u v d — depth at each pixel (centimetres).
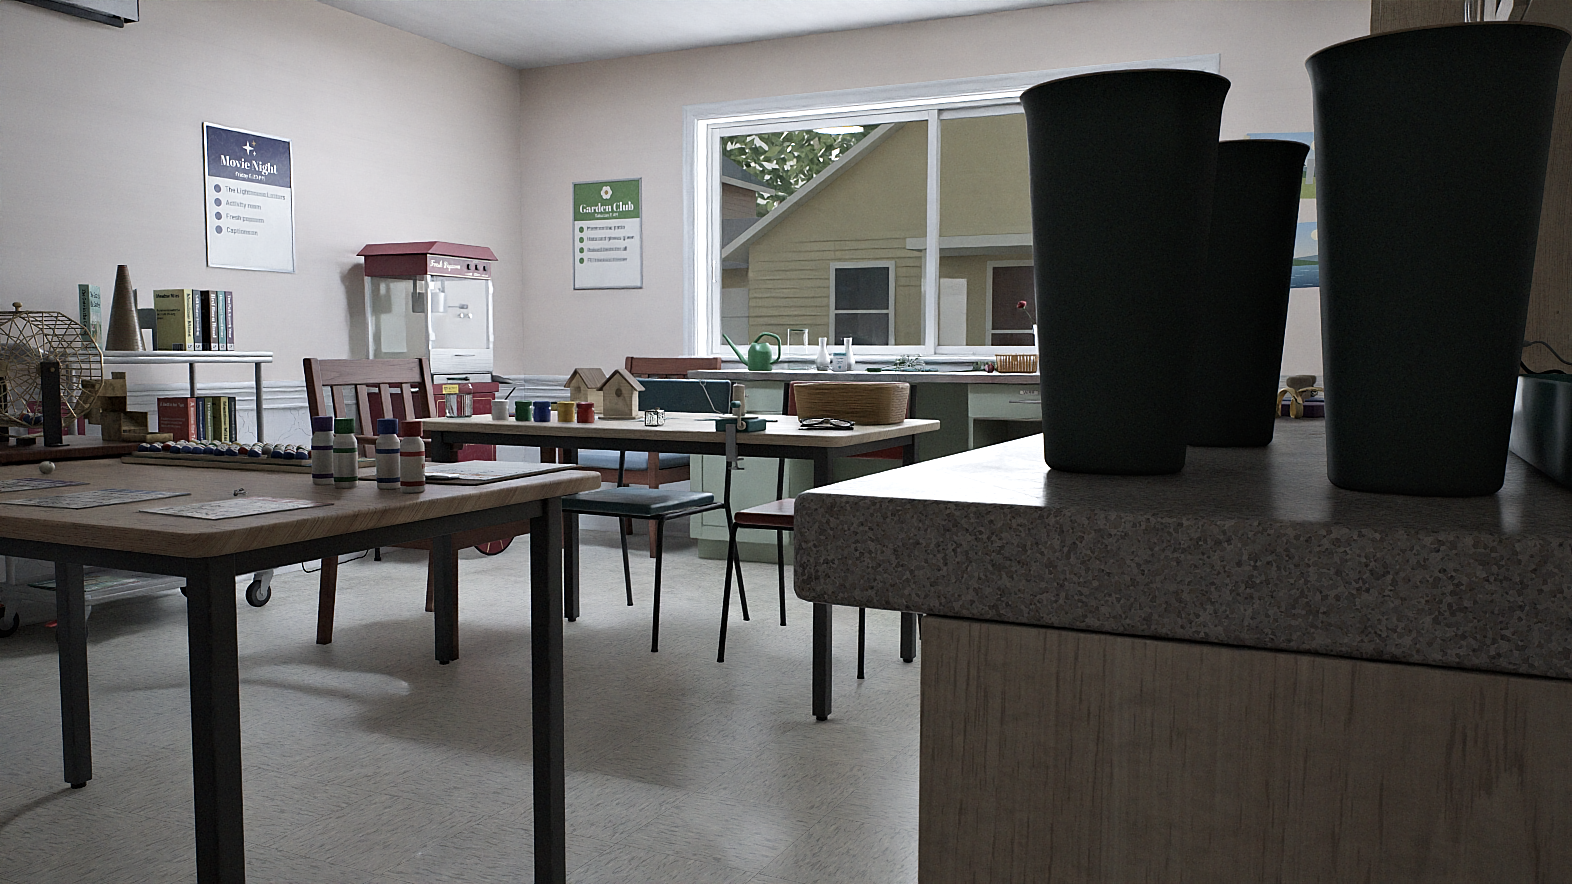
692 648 384.2
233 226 483.0
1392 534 30.5
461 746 288.0
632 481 555.0
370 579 497.8
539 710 202.7
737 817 244.8
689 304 604.3
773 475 528.2
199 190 468.8
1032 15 522.7
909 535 36.0
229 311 435.1
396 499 165.3
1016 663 34.8
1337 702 31.2
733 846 230.4
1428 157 35.7
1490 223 35.6
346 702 323.7
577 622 420.4
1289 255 56.2
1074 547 33.9
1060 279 43.2
